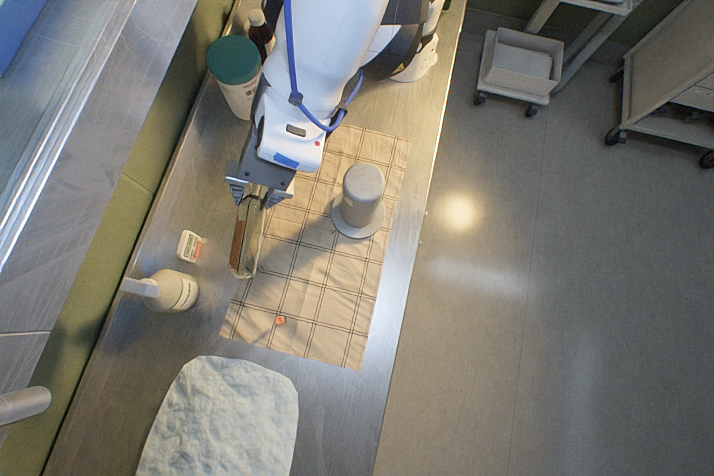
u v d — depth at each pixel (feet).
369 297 2.517
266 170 1.434
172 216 2.604
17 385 0.580
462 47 6.467
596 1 4.203
